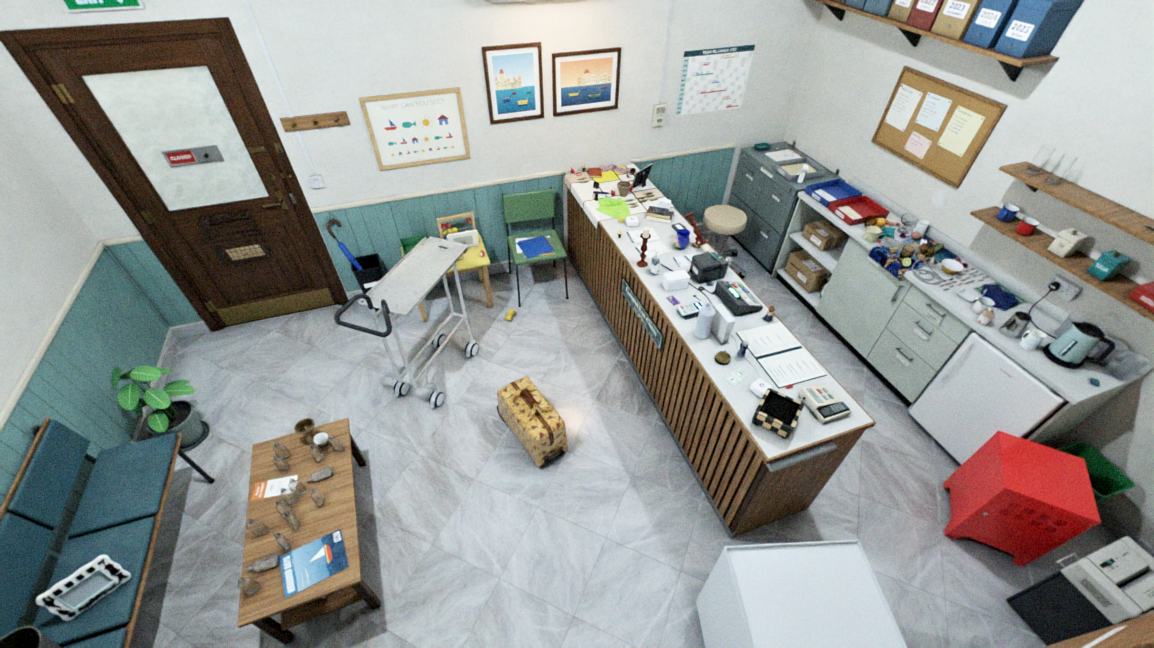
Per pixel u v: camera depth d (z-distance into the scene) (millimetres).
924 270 3309
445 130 3642
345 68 3178
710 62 4005
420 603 2635
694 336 2807
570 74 3682
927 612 2639
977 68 3081
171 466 2714
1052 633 2483
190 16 2763
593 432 3421
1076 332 2621
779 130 4710
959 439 3202
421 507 3016
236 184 4901
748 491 2542
